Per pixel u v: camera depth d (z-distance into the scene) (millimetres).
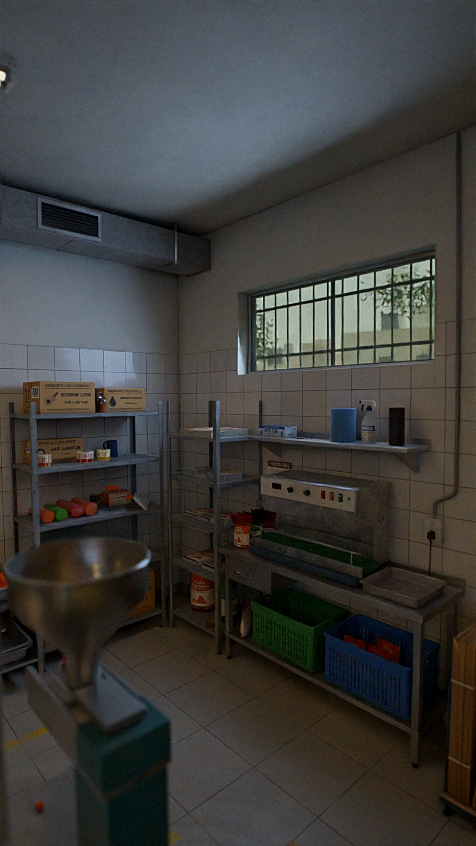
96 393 3608
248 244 3641
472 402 2459
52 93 2120
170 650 3440
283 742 2490
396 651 2662
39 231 3035
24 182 3002
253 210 3510
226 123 2383
